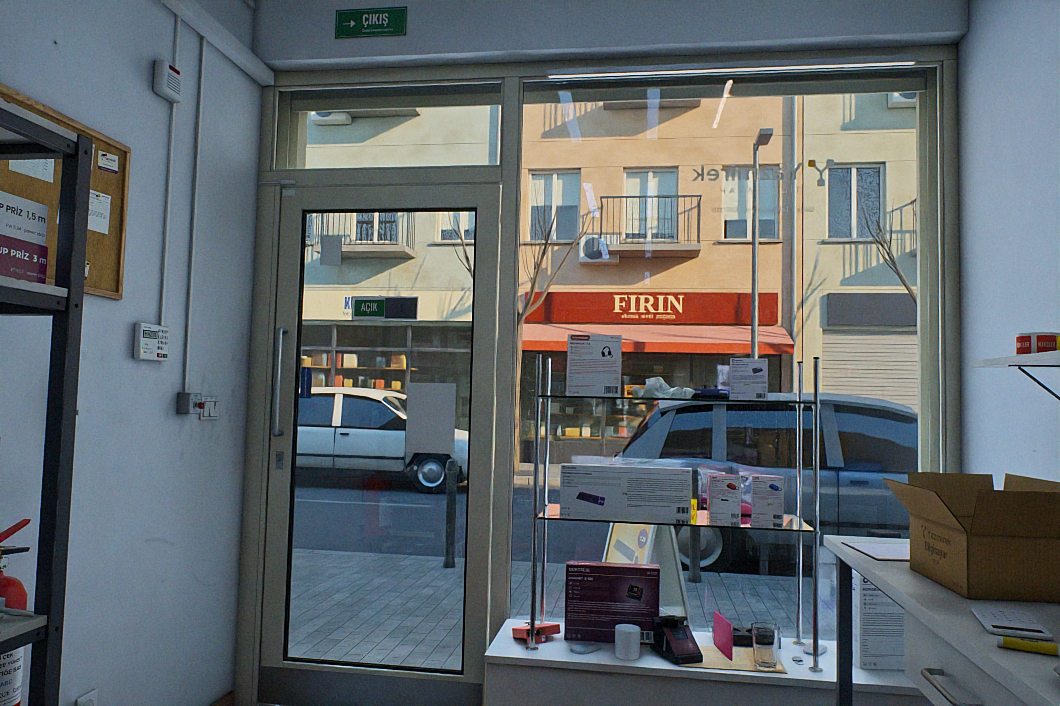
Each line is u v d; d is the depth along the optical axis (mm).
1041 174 2232
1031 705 1015
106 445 2346
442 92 3292
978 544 1484
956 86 2843
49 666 1566
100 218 2291
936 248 2946
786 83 3075
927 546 1657
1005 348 2437
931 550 1638
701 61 2989
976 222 2665
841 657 2108
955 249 2807
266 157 3234
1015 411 2365
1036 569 1473
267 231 3212
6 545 1982
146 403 2531
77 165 1624
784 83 3076
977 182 2662
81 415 2239
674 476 2686
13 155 1657
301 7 3145
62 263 1614
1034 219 2268
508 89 3097
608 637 2693
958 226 2811
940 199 2834
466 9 3040
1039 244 2237
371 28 3090
